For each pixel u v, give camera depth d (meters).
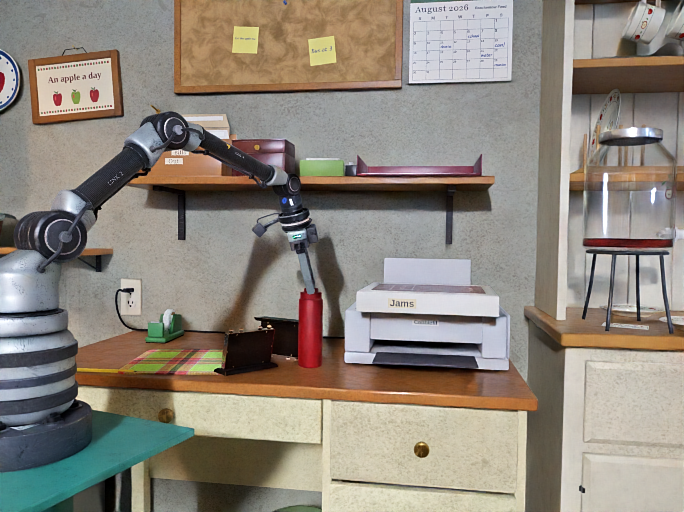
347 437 1.083
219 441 1.654
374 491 1.079
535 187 1.535
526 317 1.550
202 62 1.642
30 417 0.721
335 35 1.582
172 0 1.669
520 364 1.557
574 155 1.504
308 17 1.592
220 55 1.634
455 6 1.536
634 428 1.101
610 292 1.111
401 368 1.248
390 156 1.590
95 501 1.613
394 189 1.539
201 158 1.497
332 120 1.611
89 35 1.712
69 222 0.776
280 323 1.339
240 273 1.668
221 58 1.634
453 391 1.066
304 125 1.623
